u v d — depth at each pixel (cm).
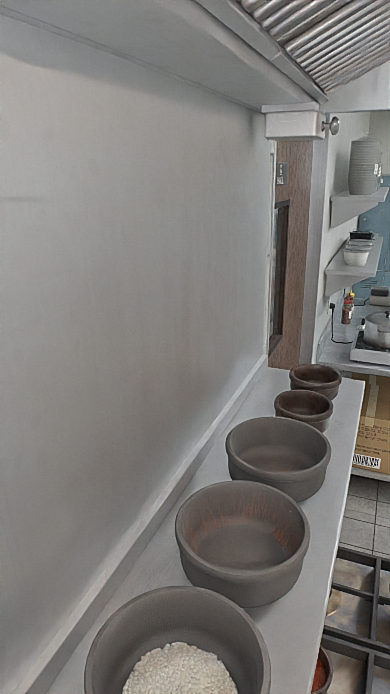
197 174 68.4
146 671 45.1
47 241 40.2
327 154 194.5
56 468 45.5
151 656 47.1
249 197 94.3
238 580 50.8
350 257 235.9
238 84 63.0
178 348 70.1
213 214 76.6
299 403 97.9
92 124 43.8
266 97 74.7
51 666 46.5
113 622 45.6
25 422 40.5
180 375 72.2
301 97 78.5
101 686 42.6
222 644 48.8
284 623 53.3
